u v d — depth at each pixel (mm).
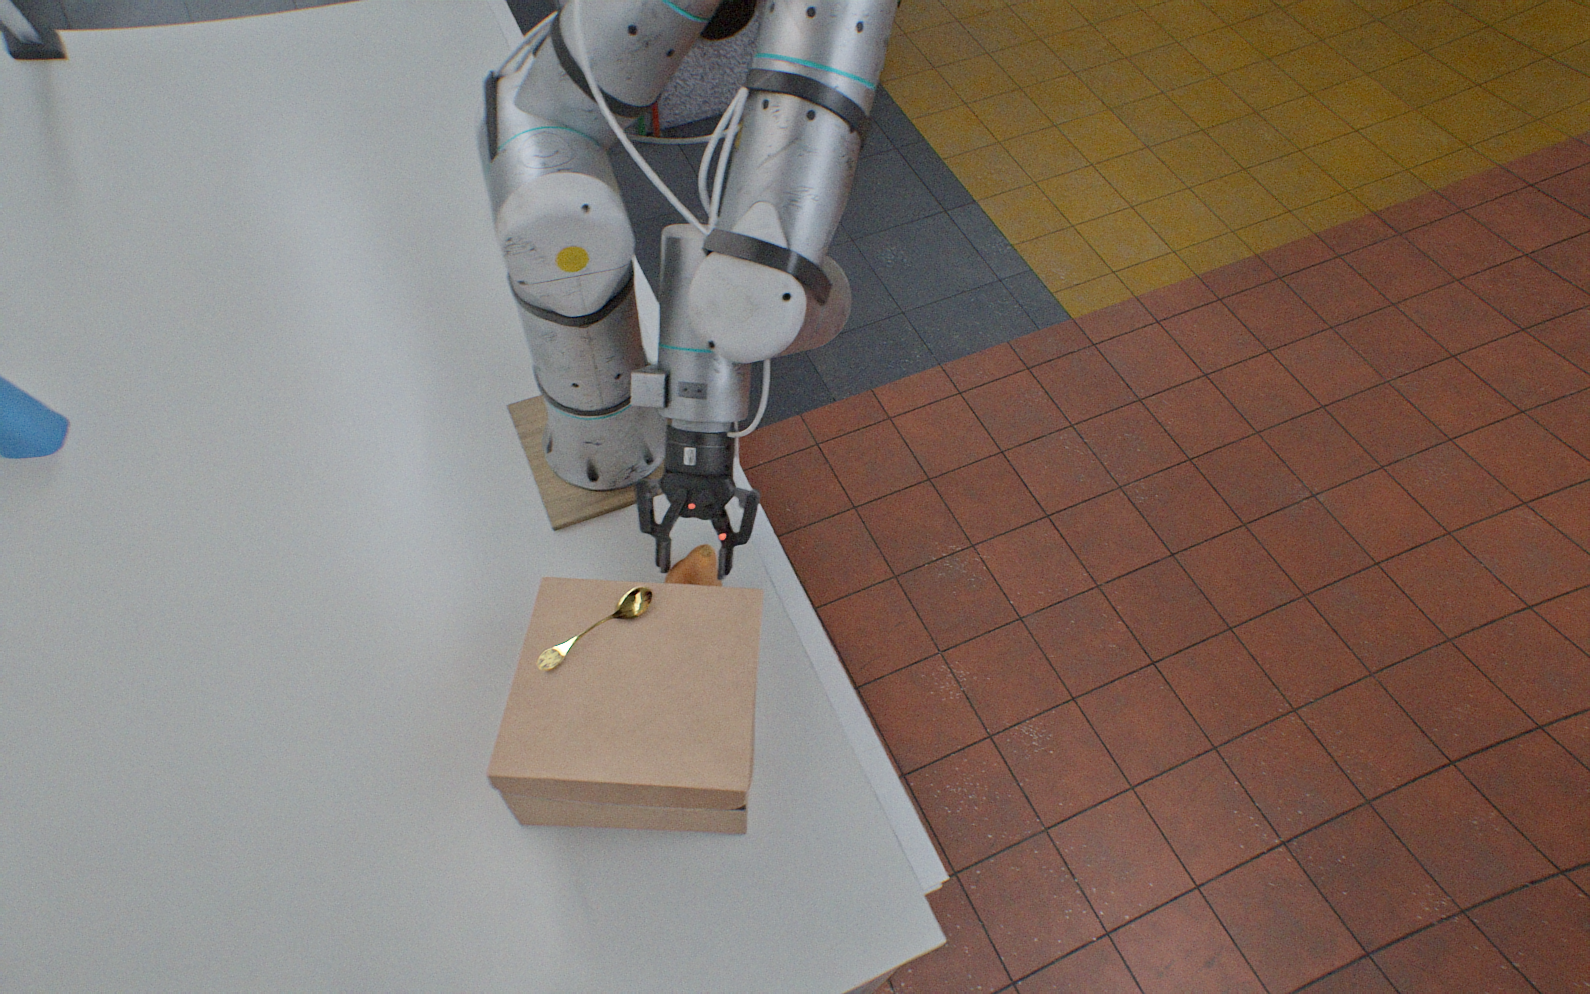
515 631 1079
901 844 968
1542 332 2531
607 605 977
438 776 991
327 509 1158
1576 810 1894
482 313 1331
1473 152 2896
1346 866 1818
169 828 961
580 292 899
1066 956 1721
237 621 1078
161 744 1004
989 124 2956
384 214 1429
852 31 747
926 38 3183
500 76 911
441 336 1307
